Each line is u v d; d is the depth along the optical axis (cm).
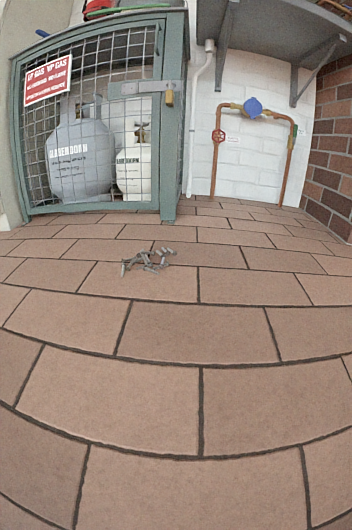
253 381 20.5
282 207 90.7
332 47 22.9
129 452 13.3
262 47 43.4
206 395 19.2
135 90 38.5
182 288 34.7
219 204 82.6
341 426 13.5
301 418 15.7
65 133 50.3
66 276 35.8
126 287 34.1
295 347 24.3
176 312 29.8
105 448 13.3
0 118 35.3
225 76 60.6
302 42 30.3
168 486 10.7
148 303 31.2
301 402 17.4
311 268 42.4
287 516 6.5
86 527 5.4
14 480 6.8
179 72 35.7
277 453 12.9
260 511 7.8
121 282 35.2
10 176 51.2
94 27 23.4
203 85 64.3
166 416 17.0
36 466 9.3
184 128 75.5
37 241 48.9
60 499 7.2
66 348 22.6
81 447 12.8
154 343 24.9
